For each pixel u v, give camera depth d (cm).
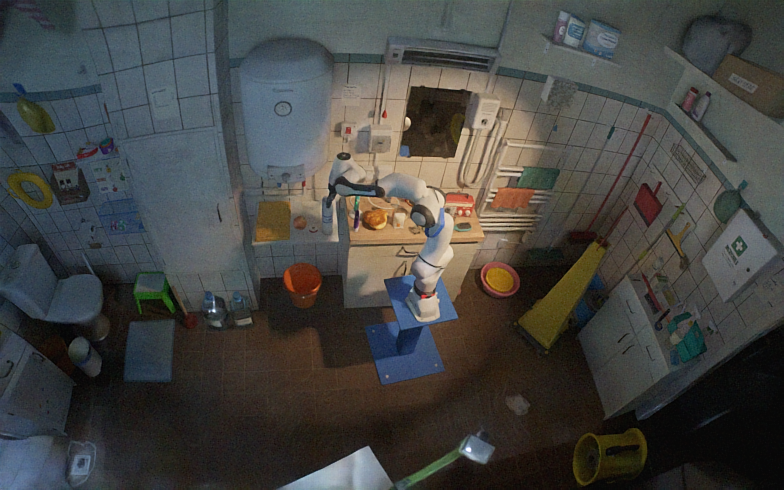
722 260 173.0
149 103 142.9
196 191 188.5
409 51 174.0
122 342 242.6
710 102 175.8
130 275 267.4
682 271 221.4
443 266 203.2
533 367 280.4
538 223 297.2
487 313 305.3
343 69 181.1
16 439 179.0
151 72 131.3
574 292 244.1
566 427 252.2
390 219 237.3
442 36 173.5
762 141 147.7
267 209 232.8
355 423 239.9
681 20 162.3
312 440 228.9
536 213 287.8
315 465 219.2
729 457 237.1
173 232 206.8
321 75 146.1
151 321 258.0
